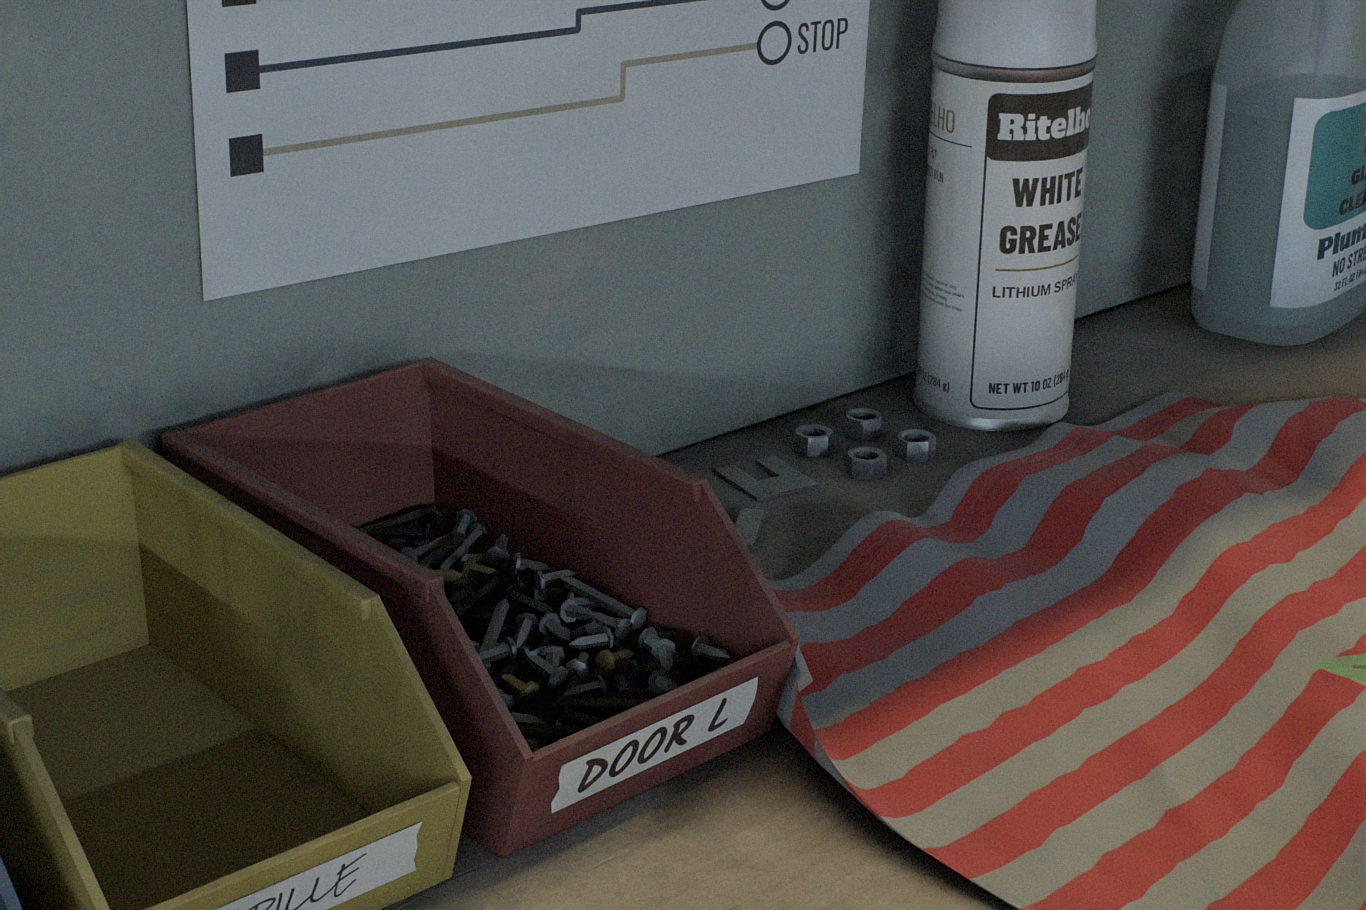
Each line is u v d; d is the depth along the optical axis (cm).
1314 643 69.1
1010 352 88.0
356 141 72.3
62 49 64.7
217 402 72.0
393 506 76.1
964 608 73.6
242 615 65.0
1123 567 76.5
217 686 67.7
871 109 88.1
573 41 77.0
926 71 89.6
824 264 89.1
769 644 65.3
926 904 58.5
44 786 52.0
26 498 66.5
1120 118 99.0
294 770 63.9
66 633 68.9
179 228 69.1
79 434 69.0
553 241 79.3
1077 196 86.9
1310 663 68.0
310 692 62.7
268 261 71.5
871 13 86.4
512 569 71.8
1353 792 61.5
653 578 68.8
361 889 56.9
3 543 66.5
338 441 73.6
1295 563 75.4
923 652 71.1
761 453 87.0
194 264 69.8
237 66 68.6
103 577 69.2
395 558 60.7
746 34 82.3
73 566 68.3
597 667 67.6
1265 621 70.9
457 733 60.4
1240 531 77.0
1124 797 63.1
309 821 61.3
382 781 60.6
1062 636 72.3
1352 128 95.5
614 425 84.2
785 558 78.2
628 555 69.5
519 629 68.0
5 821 54.6
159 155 67.8
